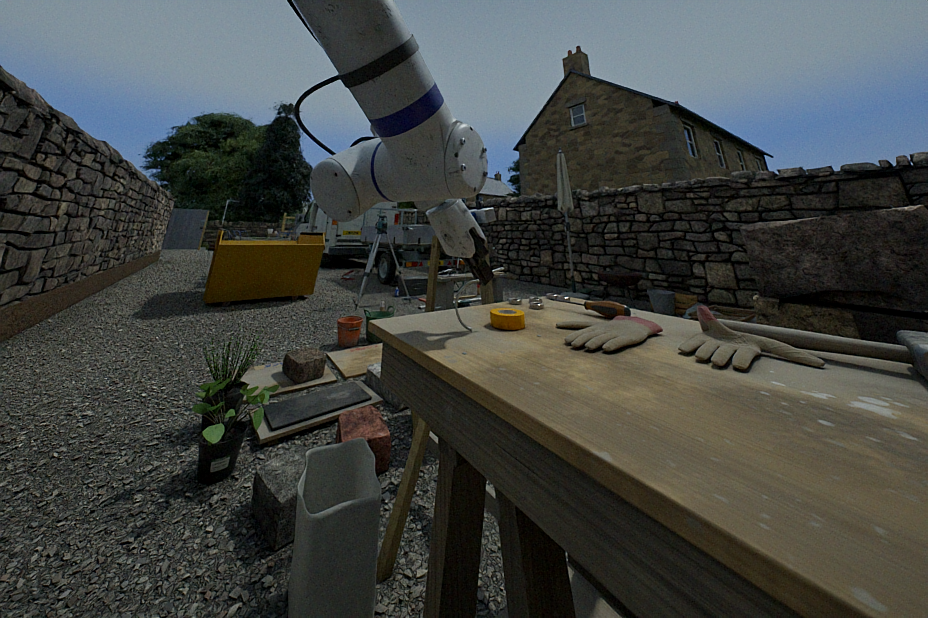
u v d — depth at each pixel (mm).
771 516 201
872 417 317
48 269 3218
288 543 970
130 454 1336
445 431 413
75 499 1114
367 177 450
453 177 379
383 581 870
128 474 1232
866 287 778
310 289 4493
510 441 332
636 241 5051
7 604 799
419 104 363
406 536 1000
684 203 4606
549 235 6369
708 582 199
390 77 343
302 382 1952
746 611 184
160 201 7909
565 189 5362
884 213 781
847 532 191
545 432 293
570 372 409
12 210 2412
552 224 6376
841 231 832
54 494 1127
